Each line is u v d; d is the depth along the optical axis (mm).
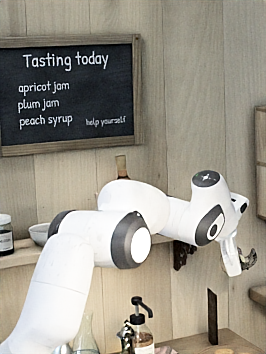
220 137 2655
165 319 2658
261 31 2670
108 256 1641
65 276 1560
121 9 2436
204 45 2581
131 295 2587
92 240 1648
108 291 2548
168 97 2549
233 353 2431
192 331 2712
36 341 1549
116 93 2455
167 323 2663
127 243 1624
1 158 2332
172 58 2536
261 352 2447
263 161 2686
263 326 2843
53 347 1593
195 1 2544
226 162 2679
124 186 1736
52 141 2383
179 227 2018
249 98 2685
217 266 2720
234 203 2157
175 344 2565
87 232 1656
